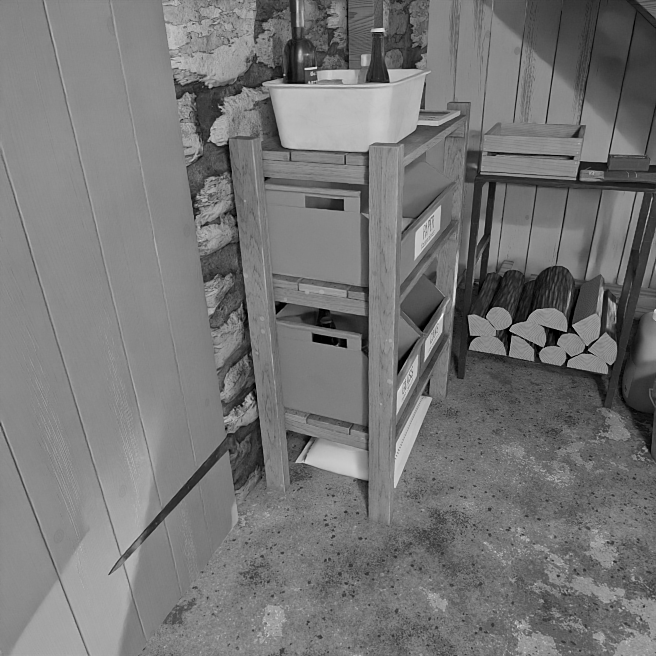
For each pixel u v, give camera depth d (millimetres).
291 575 1492
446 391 2146
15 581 945
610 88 2397
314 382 1584
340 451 1791
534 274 2766
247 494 1747
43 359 923
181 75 1167
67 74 875
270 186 1360
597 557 1508
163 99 1076
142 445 1189
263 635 1348
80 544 1070
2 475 888
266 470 1739
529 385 2217
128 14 965
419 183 1787
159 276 1150
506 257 2900
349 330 1786
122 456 1138
